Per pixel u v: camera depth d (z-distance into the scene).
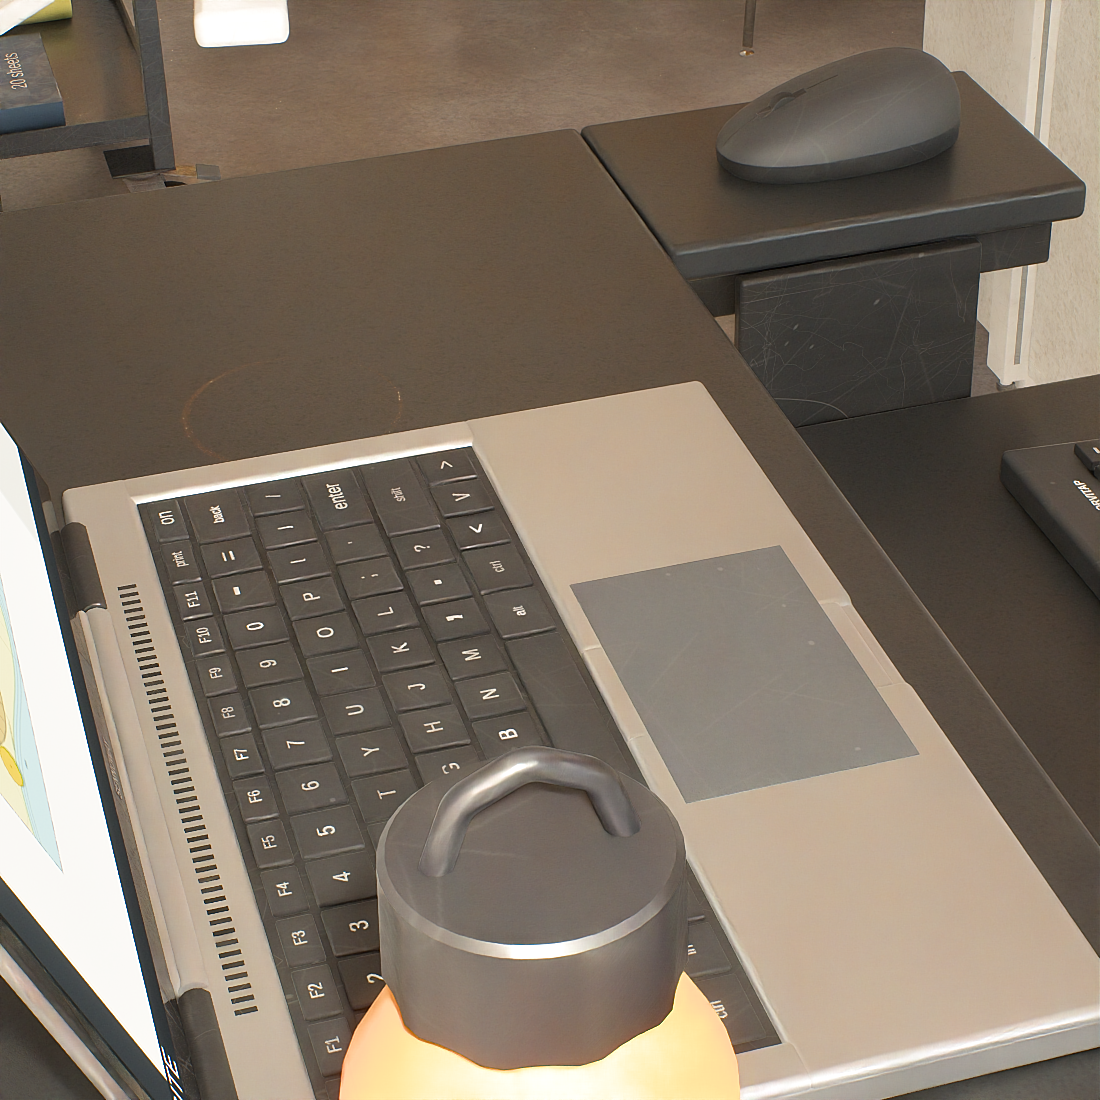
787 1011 0.669
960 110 1.128
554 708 0.780
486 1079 0.431
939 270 1.100
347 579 0.840
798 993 0.675
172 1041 0.645
